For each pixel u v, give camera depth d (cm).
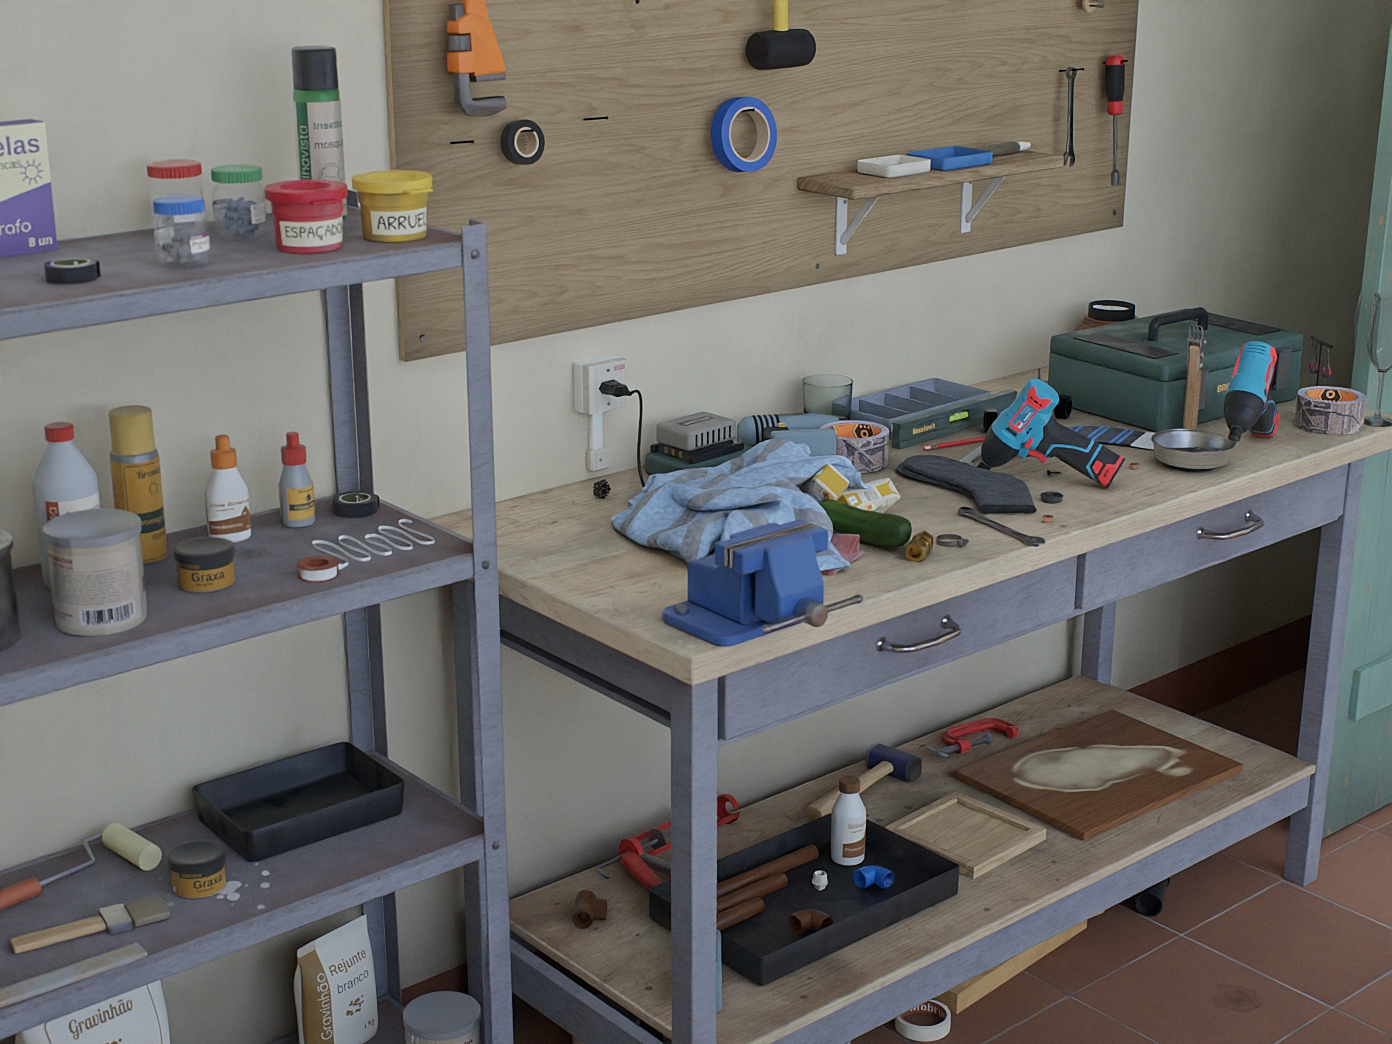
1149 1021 324.5
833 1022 287.3
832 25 315.6
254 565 251.1
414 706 297.5
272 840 261.1
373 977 292.8
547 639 275.2
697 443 303.6
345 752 284.4
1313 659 353.6
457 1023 277.7
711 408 321.4
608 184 294.7
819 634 254.6
